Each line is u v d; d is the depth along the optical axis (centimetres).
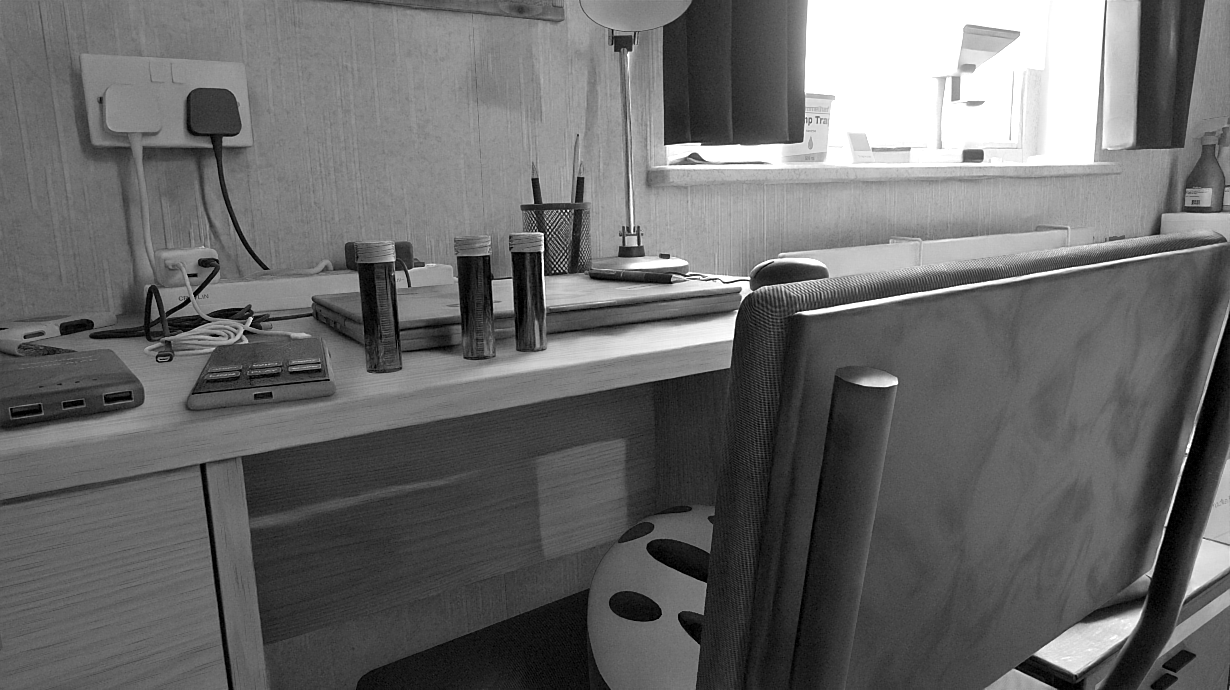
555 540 111.3
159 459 40.4
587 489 113.1
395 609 107.4
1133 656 53.8
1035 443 37.4
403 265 83.5
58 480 38.2
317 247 95.9
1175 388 47.1
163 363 57.0
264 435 43.0
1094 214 189.5
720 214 128.5
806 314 25.1
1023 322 33.4
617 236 118.6
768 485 27.2
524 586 117.8
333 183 96.0
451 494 101.9
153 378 52.1
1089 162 186.7
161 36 84.7
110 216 84.3
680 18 108.6
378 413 46.2
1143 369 43.2
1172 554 51.1
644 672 52.2
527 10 104.6
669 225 123.4
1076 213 185.2
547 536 110.5
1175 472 51.5
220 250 90.3
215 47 87.5
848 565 25.9
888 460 29.9
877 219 148.8
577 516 112.8
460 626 113.0
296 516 91.8
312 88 93.3
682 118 111.2
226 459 44.2
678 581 53.5
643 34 116.4
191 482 43.6
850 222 145.0
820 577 26.3
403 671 64.2
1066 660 78.5
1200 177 198.7
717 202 127.9
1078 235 170.1
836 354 26.2
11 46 78.1
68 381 44.4
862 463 24.8
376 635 106.4
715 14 108.1
